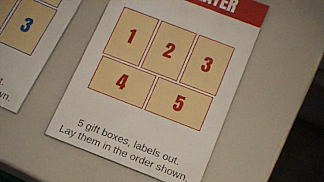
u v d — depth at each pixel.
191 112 0.619
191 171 0.599
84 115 0.613
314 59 0.646
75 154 0.603
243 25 0.652
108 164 0.601
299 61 0.644
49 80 0.626
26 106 0.617
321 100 1.479
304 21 0.659
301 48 0.649
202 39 0.645
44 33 0.640
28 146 0.603
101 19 0.648
